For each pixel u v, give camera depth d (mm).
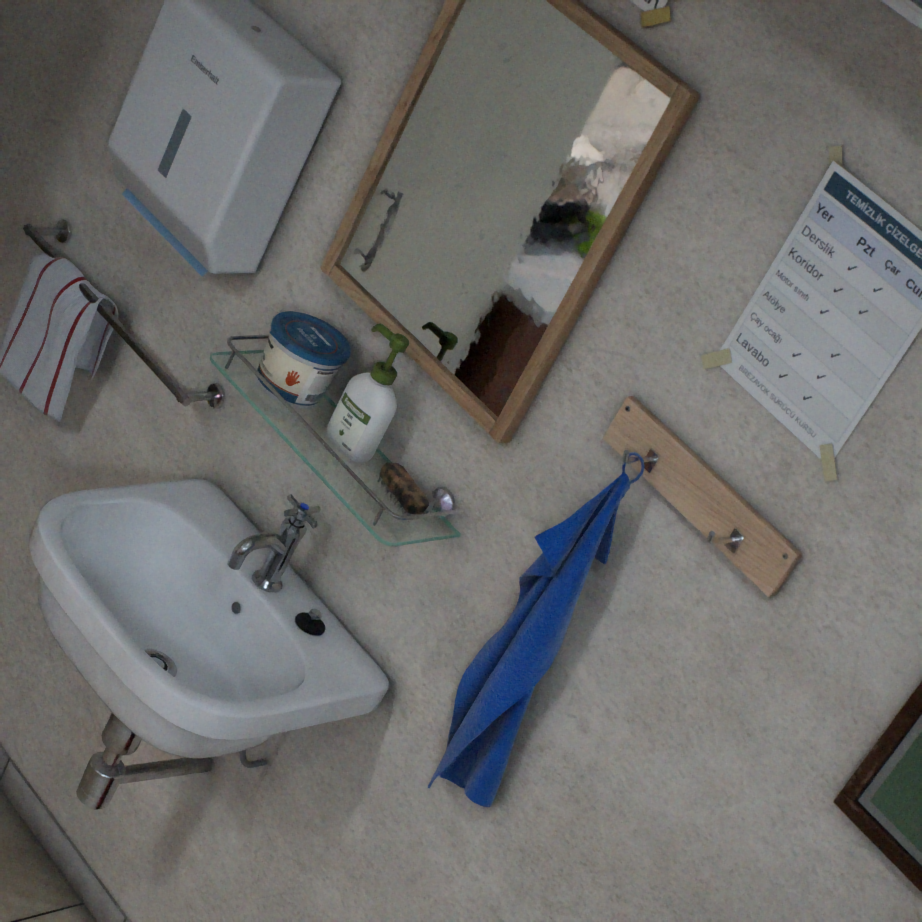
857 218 2416
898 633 2450
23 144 3587
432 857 3069
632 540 2728
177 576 3224
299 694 2960
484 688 2848
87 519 3144
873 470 2448
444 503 2950
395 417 3017
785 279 2501
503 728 2883
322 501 3150
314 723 2992
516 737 2920
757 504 2577
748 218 2533
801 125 2459
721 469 2610
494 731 2910
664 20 2579
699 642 2668
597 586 2781
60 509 3086
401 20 2911
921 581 2419
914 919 2479
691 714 2691
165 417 3395
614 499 2661
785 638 2570
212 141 3038
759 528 2559
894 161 2374
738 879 2666
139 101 3147
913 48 2335
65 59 3475
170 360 3369
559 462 2803
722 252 2567
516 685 2806
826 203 2442
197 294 3301
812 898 2585
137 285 3407
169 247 3337
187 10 3043
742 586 2608
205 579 3191
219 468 3313
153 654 3139
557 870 2893
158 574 3239
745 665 2619
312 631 3084
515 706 2861
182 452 3375
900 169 2369
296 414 2939
